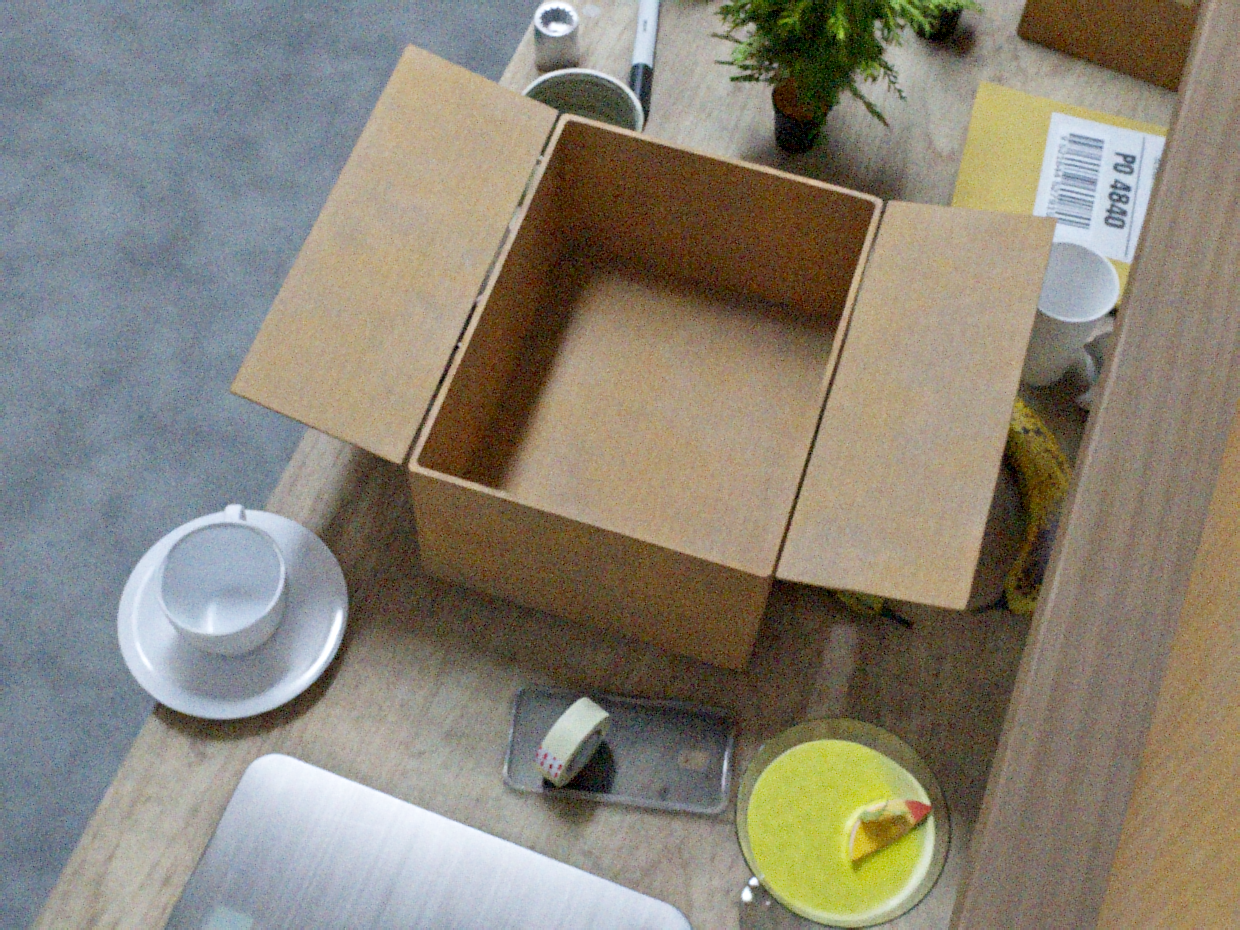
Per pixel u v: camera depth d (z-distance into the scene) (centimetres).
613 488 119.6
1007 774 45.3
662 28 142.4
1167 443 50.7
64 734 201.3
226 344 229.7
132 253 236.8
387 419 104.6
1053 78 141.2
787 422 122.9
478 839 105.2
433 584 115.8
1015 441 119.9
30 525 215.0
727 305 127.9
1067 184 132.8
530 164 115.7
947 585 98.1
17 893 191.7
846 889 88.5
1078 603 47.9
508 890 103.7
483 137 115.6
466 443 116.5
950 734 111.7
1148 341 52.5
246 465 220.5
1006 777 45.2
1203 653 42.4
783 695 112.7
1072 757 45.6
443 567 114.1
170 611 109.1
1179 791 39.3
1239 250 54.4
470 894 103.5
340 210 110.0
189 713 108.7
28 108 249.2
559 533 104.5
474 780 109.0
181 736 109.7
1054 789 45.1
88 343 229.0
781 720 111.8
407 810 106.0
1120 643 47.3
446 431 109.6
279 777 106.7
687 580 104.4
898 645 114.8
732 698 112.4
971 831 108.5
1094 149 134.8
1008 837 44.4
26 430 221.9
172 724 110.1
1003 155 134.9
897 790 91.3
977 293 109.4
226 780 108.4
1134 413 51.2
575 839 107.3
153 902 104.3
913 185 134.9
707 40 141.9
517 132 116.5
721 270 127.2
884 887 88.7
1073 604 47.9
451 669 112.8
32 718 202.1
